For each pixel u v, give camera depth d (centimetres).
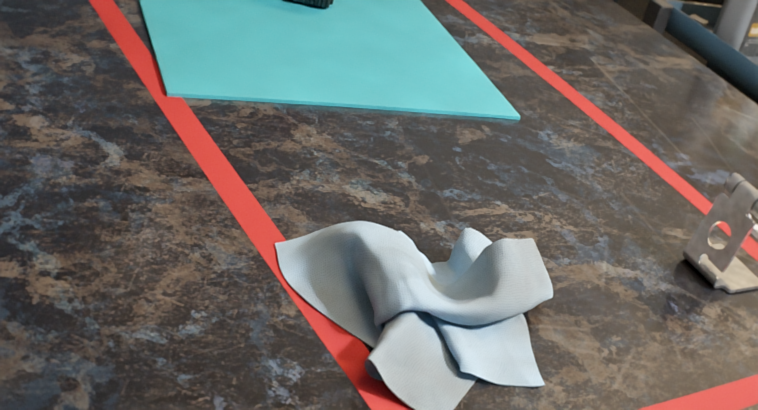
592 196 91.1
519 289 68.8
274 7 108.9
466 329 67.5
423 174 86.5
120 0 101.9
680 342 74.7
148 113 83.5
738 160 107.8
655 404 67.5
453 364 65.6
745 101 125.3
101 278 64.1
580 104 108.6
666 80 123.0
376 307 65.7
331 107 92.7
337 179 82.2
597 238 84.8
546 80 111.8
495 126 98.2
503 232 81.7
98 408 54.5
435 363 64.8
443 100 99.2
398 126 92.9
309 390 60.5
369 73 100.2
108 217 69.8
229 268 68.6
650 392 68.5
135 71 89.3
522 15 128.8
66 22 94.5
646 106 113.6
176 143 80.6
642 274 81.8
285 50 99.9
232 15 104.2
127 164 76.2
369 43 106.7
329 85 95.6
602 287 78.5
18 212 67.5
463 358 65.0
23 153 73.7
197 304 64.5
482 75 107.2
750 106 124.2
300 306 67.1
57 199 70.0
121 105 83.5
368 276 67.4
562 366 68.7
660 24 150.9
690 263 84.9
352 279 70.3
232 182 77.8
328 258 70.4
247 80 92.3
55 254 64.8
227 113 86.9
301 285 68.7
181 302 64.3
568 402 65.5
